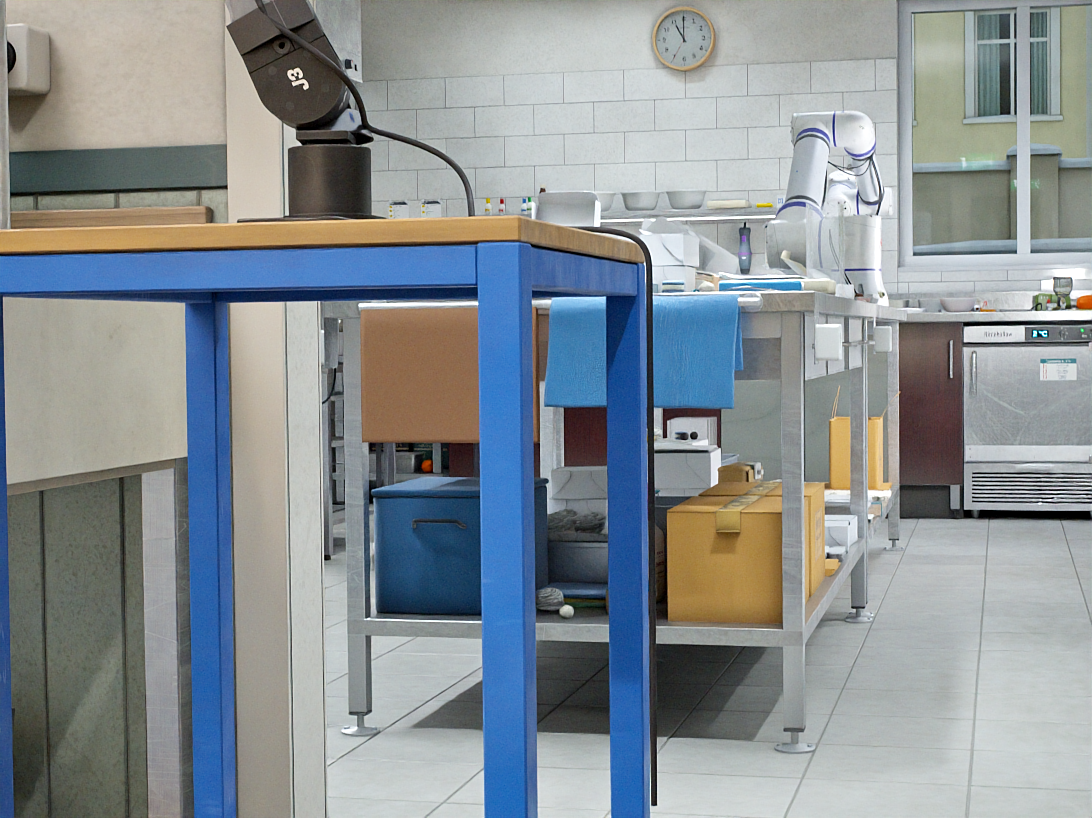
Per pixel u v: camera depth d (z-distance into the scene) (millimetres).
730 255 6876
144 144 2027
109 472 1809
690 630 3762
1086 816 3202
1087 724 3948
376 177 9502
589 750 3755
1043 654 4806
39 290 1242
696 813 3252
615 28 9196
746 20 9047
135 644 2046
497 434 1170
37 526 2068
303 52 1371
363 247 1216
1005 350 8179
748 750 3739
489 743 1178
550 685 4458
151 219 2006
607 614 3944
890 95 8900
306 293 1594
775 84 9023
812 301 3653
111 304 1779
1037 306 8550
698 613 3828
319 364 2092
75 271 1236
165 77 2018
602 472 4651
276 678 2002
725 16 9070
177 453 1921
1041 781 3454
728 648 4953
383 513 3981
